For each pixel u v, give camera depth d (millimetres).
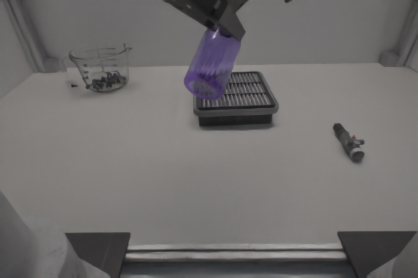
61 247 253
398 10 769
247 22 793
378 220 384
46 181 462
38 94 732
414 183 440
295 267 332
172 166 486
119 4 766
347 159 491
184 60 867
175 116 624
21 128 598
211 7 300
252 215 396
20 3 753
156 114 633
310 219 388
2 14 729
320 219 388
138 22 796
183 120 609
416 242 258
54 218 400
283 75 798
